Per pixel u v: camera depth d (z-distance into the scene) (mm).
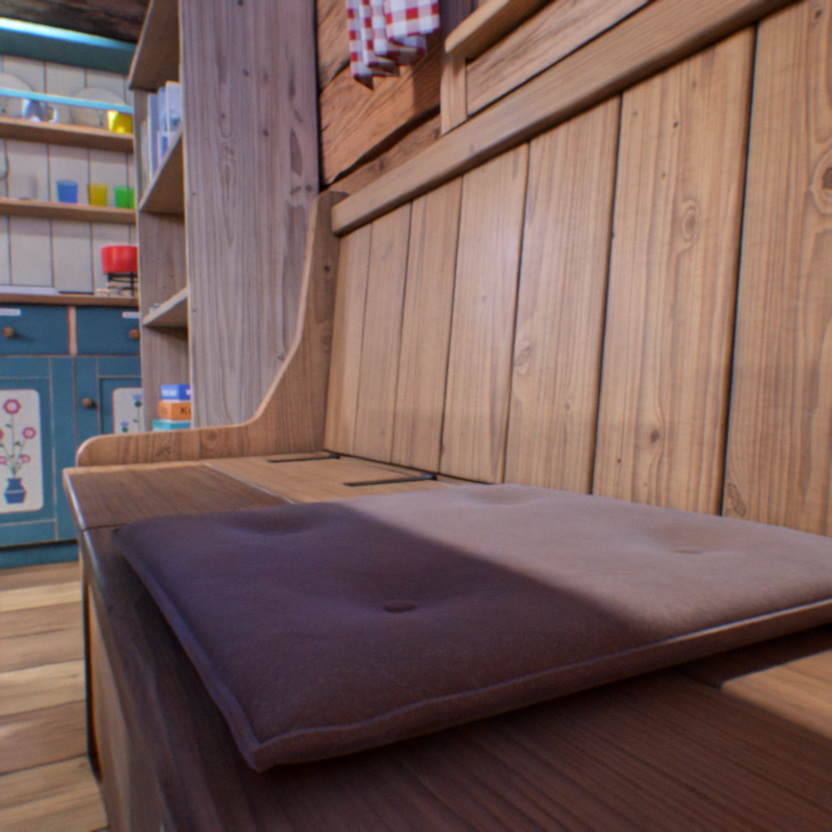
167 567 382
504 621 279
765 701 266
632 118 672
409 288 1060
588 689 278
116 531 526
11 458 2382
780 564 349
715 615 298
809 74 515
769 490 517
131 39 2942
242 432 1259
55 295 2422
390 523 475
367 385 1168
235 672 246
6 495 2378
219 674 256
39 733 1247
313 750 209
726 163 573
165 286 2098
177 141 1488
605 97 705
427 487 835
